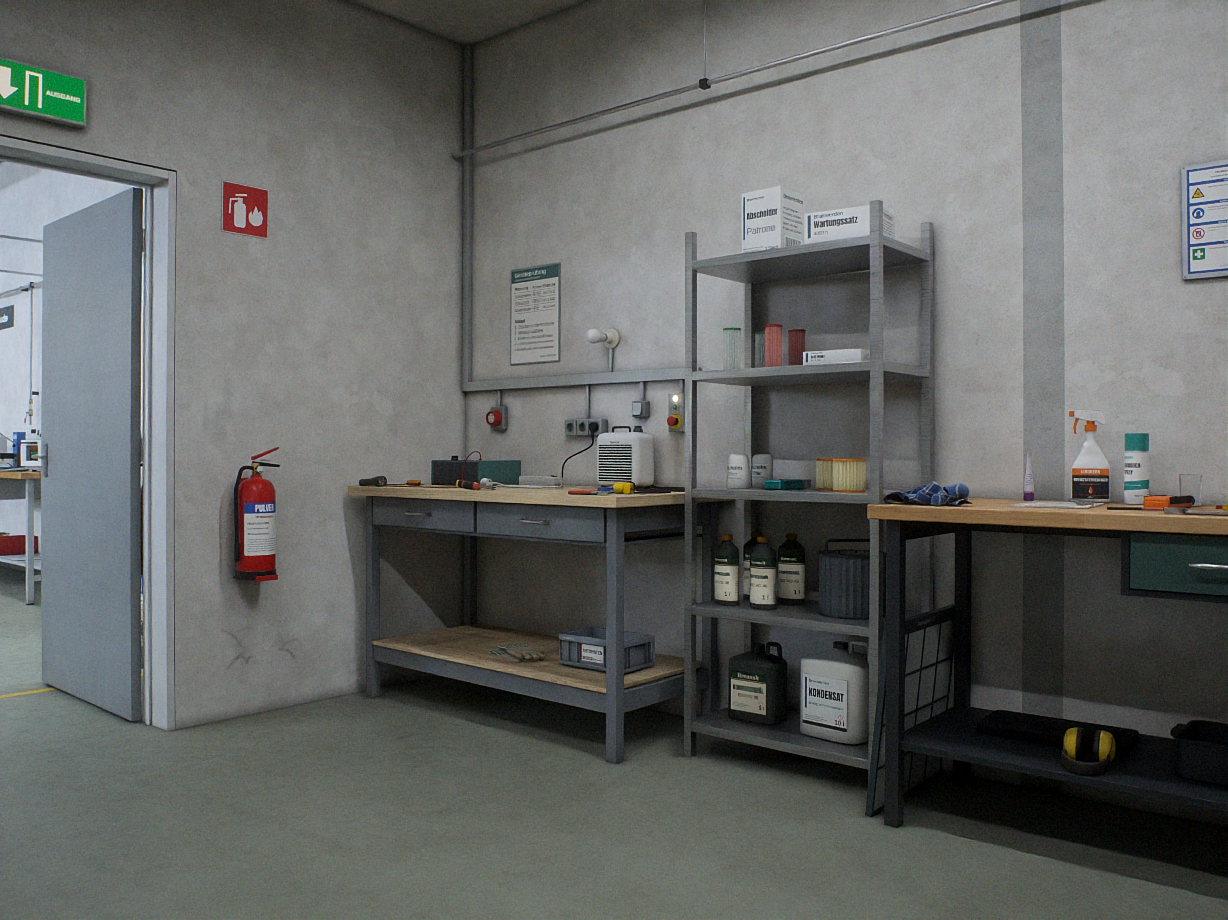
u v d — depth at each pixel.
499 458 4.664
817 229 3.233
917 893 2.351
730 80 3.833
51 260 4.376
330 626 4.247
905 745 2.765
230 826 2.762
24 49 3.320
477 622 4.761
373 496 4.227
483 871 2.481
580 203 4.338
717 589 3.455
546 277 4.464
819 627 3.111
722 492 3.349
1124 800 2.917
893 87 3.399
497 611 4.671
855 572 3.153
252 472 3.867
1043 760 2.596
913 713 3.012
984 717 2.916
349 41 4.312
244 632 3.946
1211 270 2.764
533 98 4.528
